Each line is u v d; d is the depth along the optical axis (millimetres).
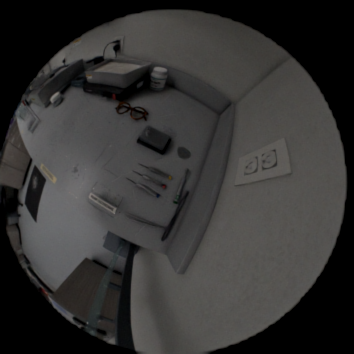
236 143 243
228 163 244
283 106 94
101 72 172
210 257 146
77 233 813
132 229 249
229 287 78
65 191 204
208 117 398
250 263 80
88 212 220
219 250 139
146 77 296
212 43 117
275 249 62
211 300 79
